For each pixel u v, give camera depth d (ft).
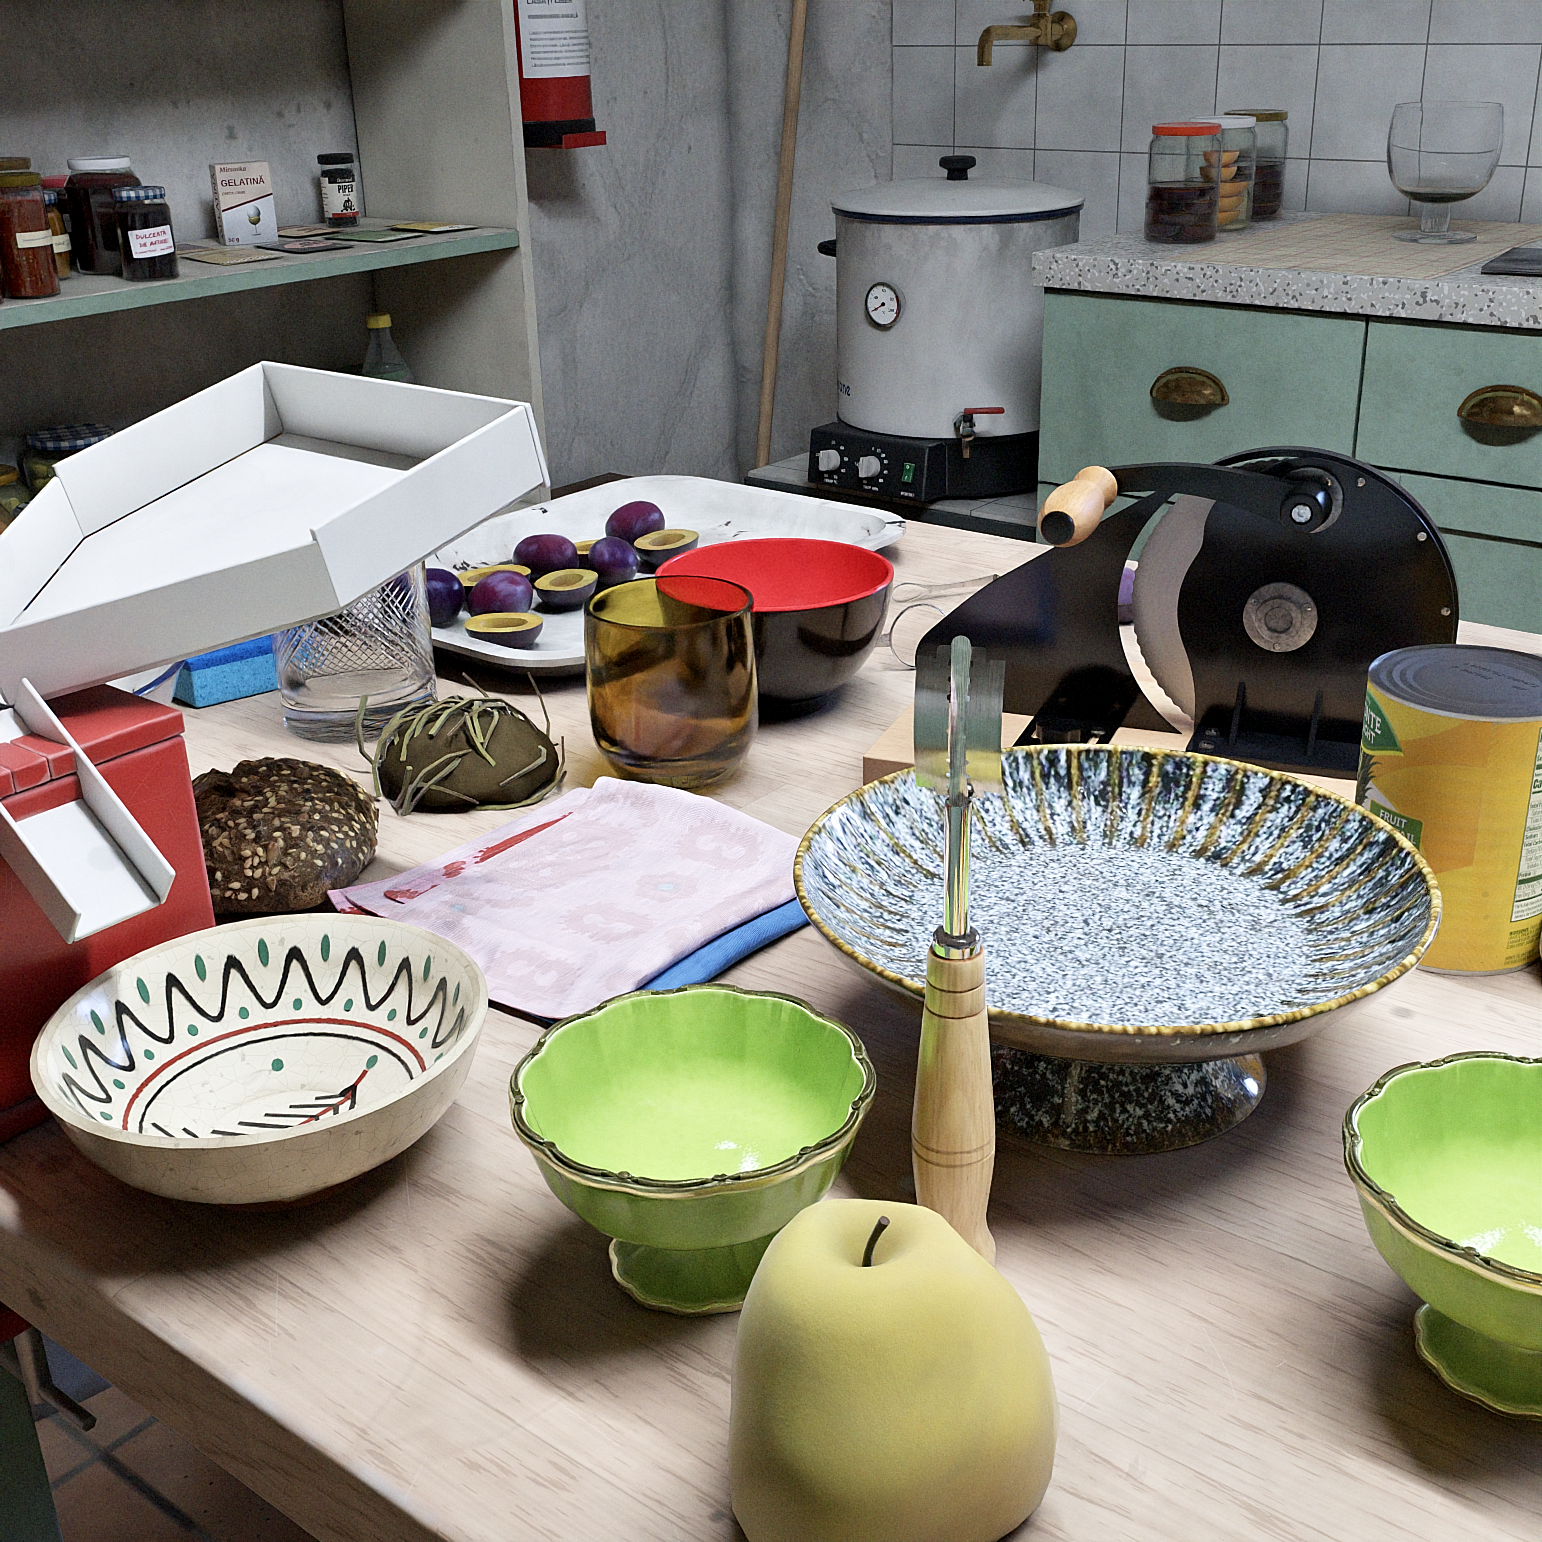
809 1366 1.283
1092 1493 1.436
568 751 2.874
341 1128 1.652
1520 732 2.037
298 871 2.348
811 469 8.790
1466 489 6.603
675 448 10.710
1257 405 7.002
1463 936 2.144
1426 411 6.601
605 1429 1.513
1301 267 6.780
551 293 9.645
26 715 1.903
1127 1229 1.739
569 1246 1.736
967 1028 1.564
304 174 8.292
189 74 7.722
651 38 9.787
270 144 8.117
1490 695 2.098
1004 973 1.874
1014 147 9.288
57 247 6.732
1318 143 8.317
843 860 2.026
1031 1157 1.850
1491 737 2.040
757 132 10.318
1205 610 2.626
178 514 2.280
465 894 2.358
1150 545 2.654
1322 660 2.589
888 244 8.197
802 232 10.340
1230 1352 1.580
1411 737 2.091
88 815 1.873
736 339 10.887
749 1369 1.326
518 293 8.102
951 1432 1.283
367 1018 1.989
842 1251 1.346
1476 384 6.458
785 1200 1.539
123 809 1.842
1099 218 9.121
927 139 9.591
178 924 2.015
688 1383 1.561
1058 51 8.966
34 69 7.194
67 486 2.232
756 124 10.299
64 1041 1.818
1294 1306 1.633
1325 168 8.334
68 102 7.333
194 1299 1.678
